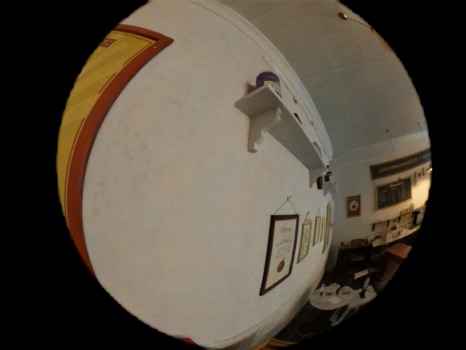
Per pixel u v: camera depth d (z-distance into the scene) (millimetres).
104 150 165
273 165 667
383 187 1930
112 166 182
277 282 526
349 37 510
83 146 100
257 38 953
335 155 3347
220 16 625
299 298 842
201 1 387
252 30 865
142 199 230
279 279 555
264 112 537
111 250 119
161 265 208
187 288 226
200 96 401
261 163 591
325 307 440
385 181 1923
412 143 1070
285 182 740
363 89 1167
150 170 259
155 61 264
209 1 420
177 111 332
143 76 240
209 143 405
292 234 720
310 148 781
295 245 724
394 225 1211
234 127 502
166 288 182
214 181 395
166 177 288
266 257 504
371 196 2191
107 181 166
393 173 1712
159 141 286
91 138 120
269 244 524
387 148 2009
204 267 295
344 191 2887
